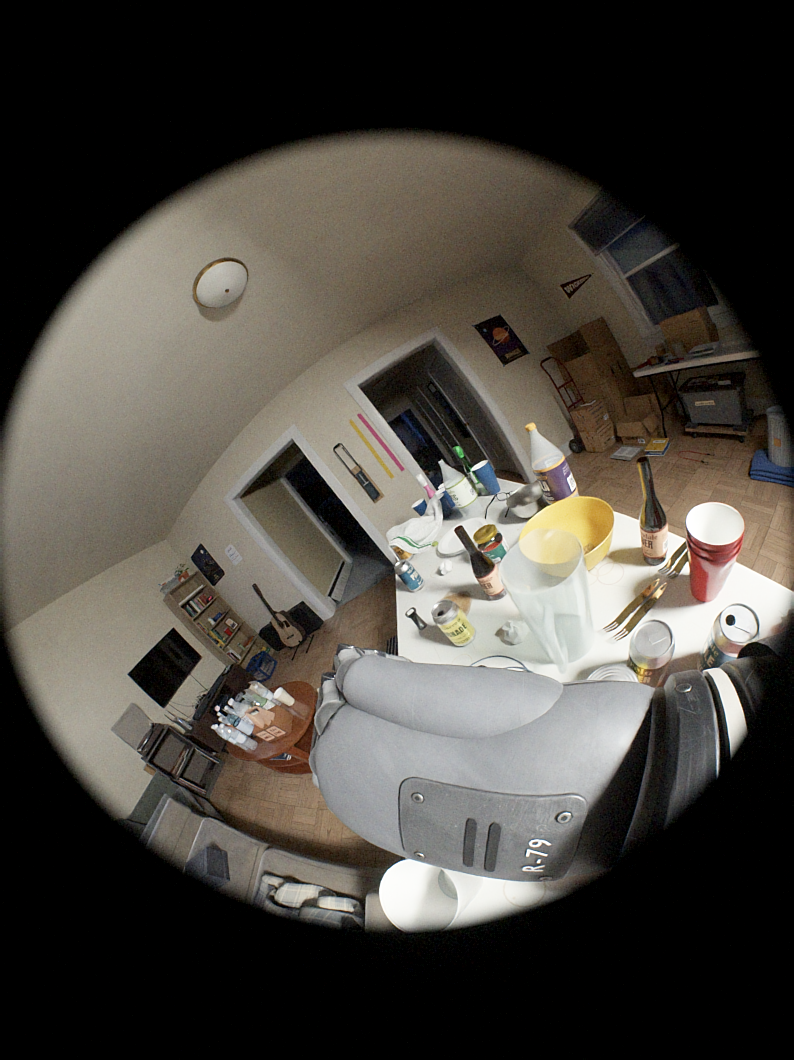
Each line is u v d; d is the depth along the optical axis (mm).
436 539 1140
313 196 316
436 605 523
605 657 258
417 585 841
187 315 599
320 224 518
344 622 2684
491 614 537
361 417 2321
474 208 601
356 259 932
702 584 153
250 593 2981
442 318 1948
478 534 699
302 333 1494
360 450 2432
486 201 520
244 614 3107
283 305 1046
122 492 1192
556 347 1964
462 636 486
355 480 2526
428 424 6039
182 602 2346
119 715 816
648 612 245
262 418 2274
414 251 1035
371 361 2125
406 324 1980
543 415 2293
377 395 4916
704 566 142
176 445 1496
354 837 479
